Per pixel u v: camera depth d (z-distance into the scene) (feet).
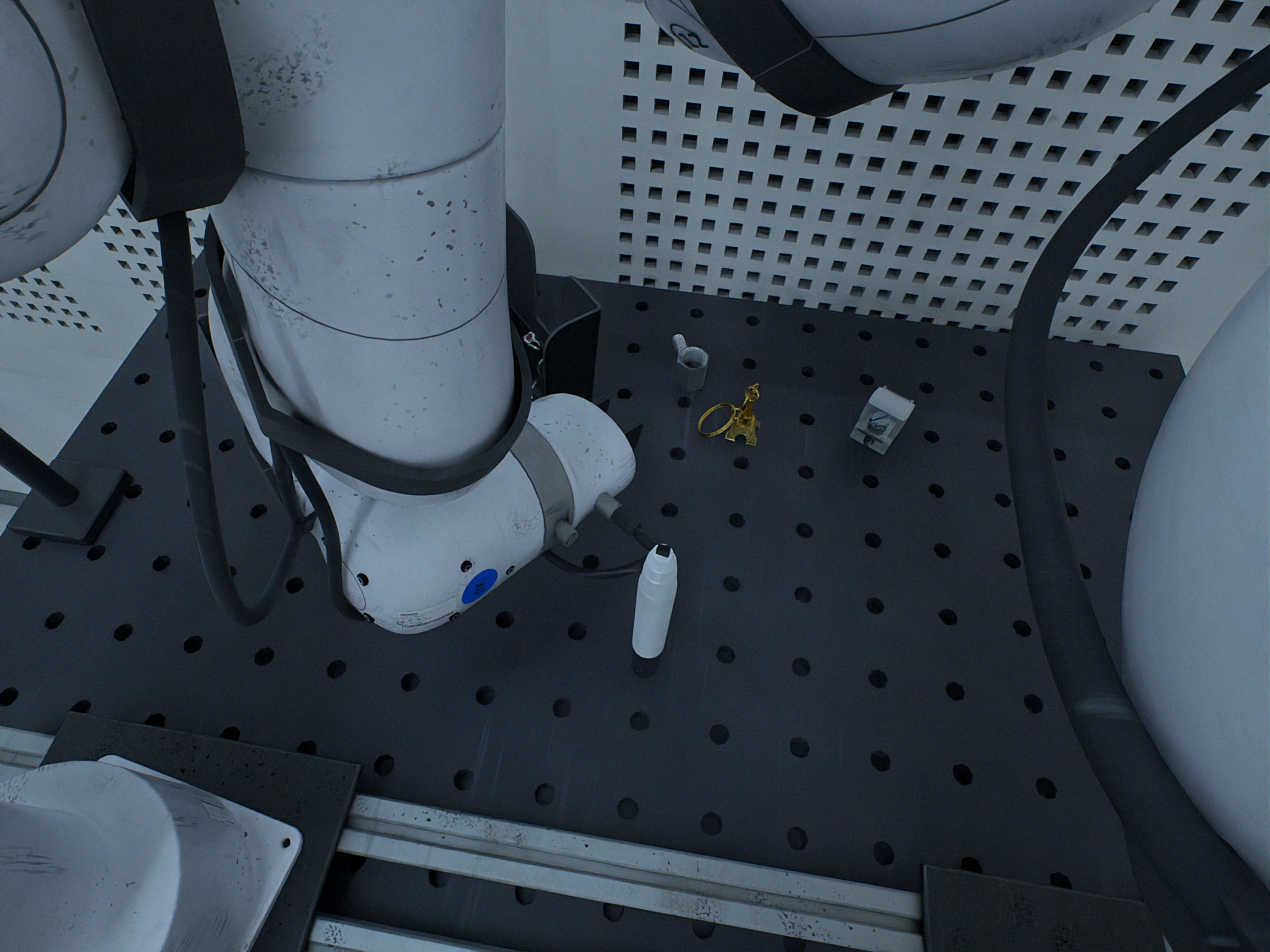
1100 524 1.656
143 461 1.701
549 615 1.512
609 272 2.211
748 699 1.425
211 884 0.995
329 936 1.114
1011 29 0.420
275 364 0.651
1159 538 0.199
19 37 0.297
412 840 1.192
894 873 1.264
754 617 1.518
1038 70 1.508
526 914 1.221
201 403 0.512
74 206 0.363
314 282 0.544
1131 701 0.229
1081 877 1.266
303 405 0.673
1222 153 1.583
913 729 1.399
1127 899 1.146
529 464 1.046
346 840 1.187
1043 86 1.533
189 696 1.407
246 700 1.405
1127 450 1.771
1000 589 1.563
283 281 0.549
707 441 1.761
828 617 1.521
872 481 1.734
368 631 1.486
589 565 1.619
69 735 1.249
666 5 0.657
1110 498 1.695
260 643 1.467
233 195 0.500
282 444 0.704
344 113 0.444
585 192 1.975
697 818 1.307
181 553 1.573
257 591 1.528
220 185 0.444
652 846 1.195
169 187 0.407
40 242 0.363
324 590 1.533
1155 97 1.511
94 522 1.574
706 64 1.620
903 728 1.400
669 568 1.006
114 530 1.601
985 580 1.574
